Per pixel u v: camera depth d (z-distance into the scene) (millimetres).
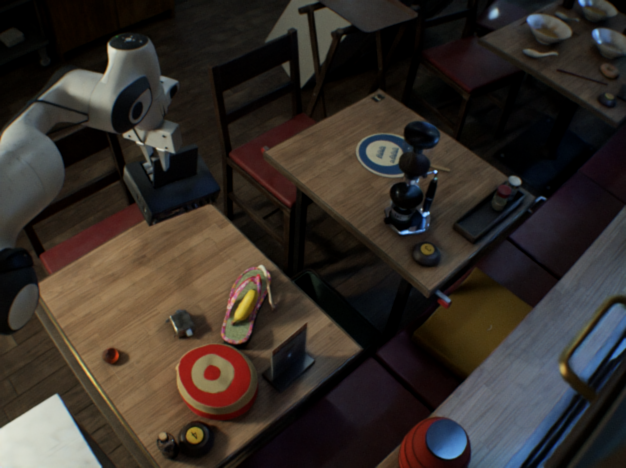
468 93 2526
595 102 2094
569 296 1228
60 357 2040
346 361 1343
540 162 2877
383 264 2411
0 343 2053
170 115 2943
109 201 2542
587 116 3196
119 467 1804
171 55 3299
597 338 1162
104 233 1861
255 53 1996
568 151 2954
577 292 1236
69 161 1709
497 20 2948
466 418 1037
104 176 1834
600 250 1320
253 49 1985
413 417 1542
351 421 1526
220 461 1173
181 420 1225
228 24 3552
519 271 1885
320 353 1353
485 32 2913
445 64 2616
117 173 1862
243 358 1262
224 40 3427
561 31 2350
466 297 1745
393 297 2308
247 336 1328
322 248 2445
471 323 1687
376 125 1894
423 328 1667
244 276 1462
